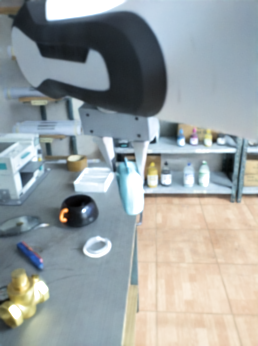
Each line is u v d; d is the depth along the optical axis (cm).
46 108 297.0
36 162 111.6
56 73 24.9
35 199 103.5
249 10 11.8
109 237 81.1
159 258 201.0
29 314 56.2
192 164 307.8
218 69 13.6
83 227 86.1
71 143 308.8
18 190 102.2
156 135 274.8
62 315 57.5
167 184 272.9
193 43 14.0
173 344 142.2
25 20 27.3
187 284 178.1
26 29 26.9
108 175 112.4
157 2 15.0
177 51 14.6
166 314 158.4
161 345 142.0
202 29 13.5
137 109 17.3
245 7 12.0
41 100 248.6
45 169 128.6
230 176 293.4
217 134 267.4
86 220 85.0
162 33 14.7
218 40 13.1
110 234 82.4
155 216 251.5
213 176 293.7
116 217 90.7
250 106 13.2
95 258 73.1
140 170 54.4
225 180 284.0
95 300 60.8
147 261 198.5
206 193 288.2
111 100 18.6
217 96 14.4
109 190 108.3
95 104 21.5
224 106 14.5
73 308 59.0
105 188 106.9
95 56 18.2
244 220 241.5
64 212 85.1
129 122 47.1
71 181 116.9
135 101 16.8
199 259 198.8
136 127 47.2
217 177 291.1
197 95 15.2
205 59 13.9
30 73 29.8
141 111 17.5
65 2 29.0
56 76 25.3
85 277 67.0
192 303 164.7
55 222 89.1
